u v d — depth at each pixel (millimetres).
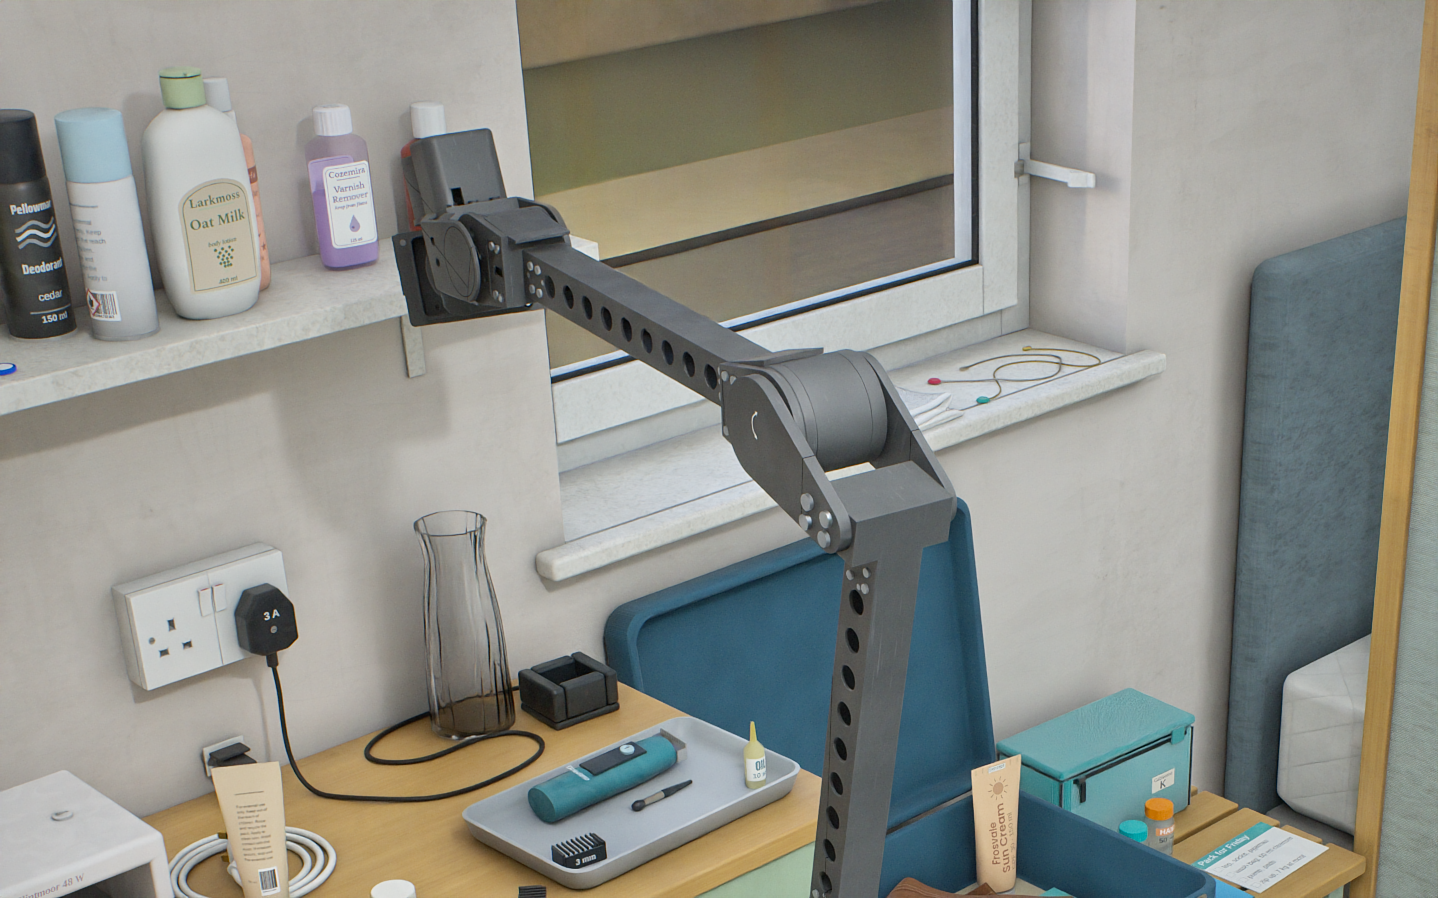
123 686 2070
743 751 2141
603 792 2113
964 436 2682
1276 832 2979
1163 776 2976
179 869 2028
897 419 1404
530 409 2281
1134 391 2927
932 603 2744
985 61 2751
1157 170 2817
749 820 2109
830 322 2717
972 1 2722
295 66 1988
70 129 1763
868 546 1361
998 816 2739
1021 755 2888
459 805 2137
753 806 2112
